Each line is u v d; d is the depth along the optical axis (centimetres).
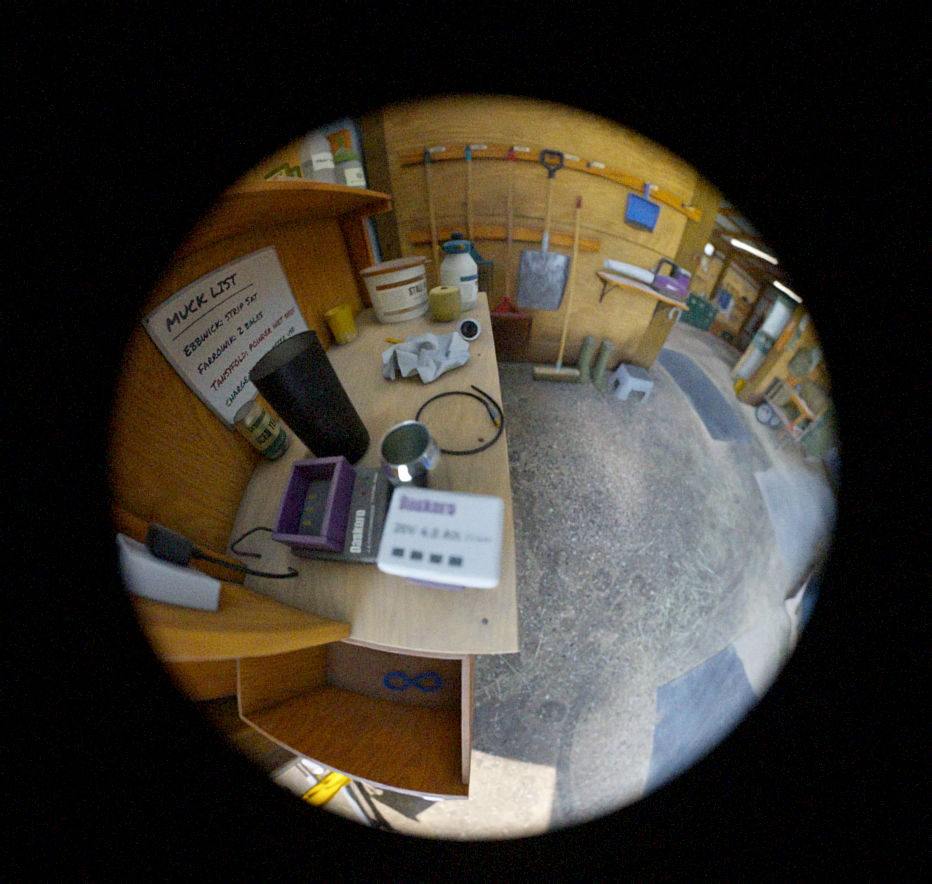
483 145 43.7
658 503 115.4
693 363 220.7
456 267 51.5
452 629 21.7
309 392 20.7
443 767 16.4
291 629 12.5
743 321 287.4
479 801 32.1
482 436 36.0
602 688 65.4
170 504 14.3
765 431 152.8
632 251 89.6
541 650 80.6
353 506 26.3
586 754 44.6
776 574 66.3
